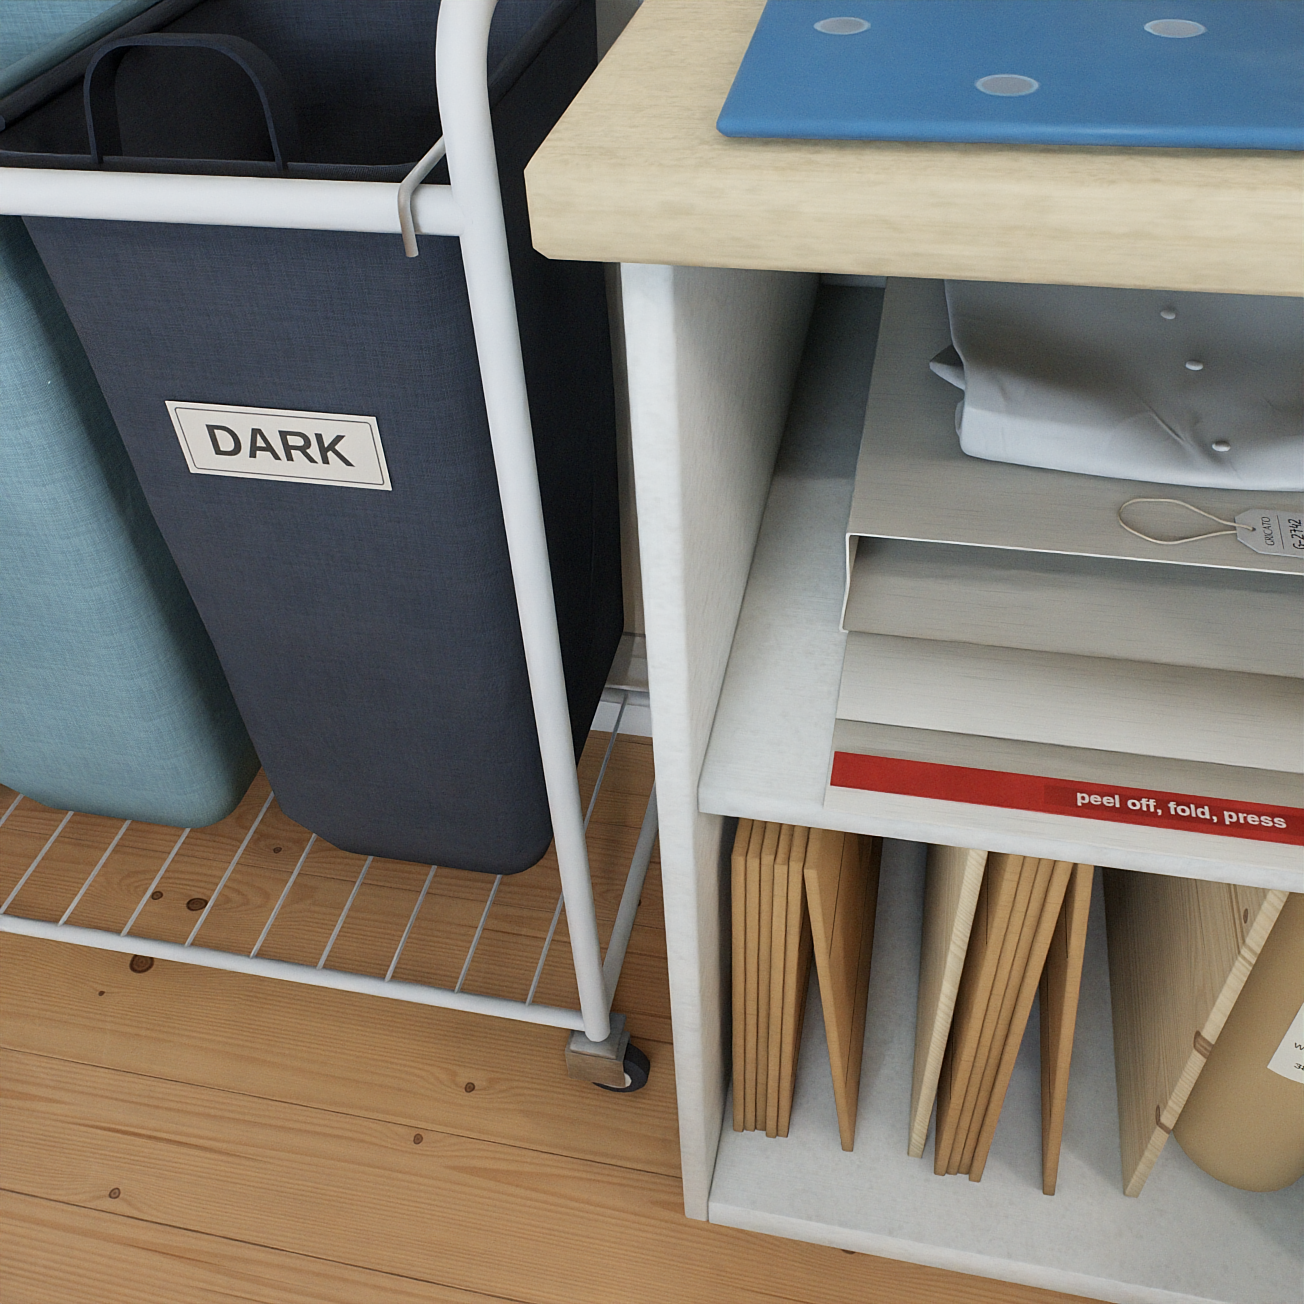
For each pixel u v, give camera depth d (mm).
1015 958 708
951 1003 762
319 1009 1160
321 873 1278
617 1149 1047
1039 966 702
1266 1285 828
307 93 906
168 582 909
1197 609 675
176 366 701
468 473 715
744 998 802
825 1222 872
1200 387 684
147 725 949
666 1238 991
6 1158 1067
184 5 787
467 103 521
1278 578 690
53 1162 1063
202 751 990
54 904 1265
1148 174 338
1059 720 618
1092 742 606
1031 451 649
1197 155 346
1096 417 646
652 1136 1054
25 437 770
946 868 824
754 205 358
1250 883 562
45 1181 1051
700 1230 994
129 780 1005
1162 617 671
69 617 880
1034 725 616
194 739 978
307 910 1244
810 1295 954
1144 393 676
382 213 562
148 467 763
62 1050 1142
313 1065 1118
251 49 584
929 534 627
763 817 603
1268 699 621
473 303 586
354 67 887
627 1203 1013
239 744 1040
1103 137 341
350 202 563
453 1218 1011
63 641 900
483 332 593
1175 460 638
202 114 829
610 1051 1023
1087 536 620
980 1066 788
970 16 415
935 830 583
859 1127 922
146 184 583
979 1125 841
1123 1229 859
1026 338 730
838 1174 897
